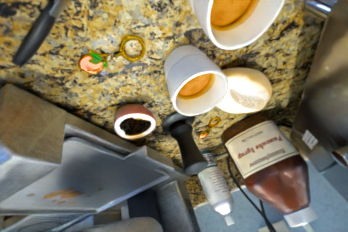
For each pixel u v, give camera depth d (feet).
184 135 0.894
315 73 0.732
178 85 0.534
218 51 0.713
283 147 1.064
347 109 0.670
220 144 1.508
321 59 0.659
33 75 0.558
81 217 1.558
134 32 0.551
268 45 0.772
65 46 0.521
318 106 0.835
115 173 1.028
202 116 1.064
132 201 1.400
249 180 1.090
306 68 1.006
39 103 0.561
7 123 0.445
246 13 0.494
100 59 0.573
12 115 0.466
